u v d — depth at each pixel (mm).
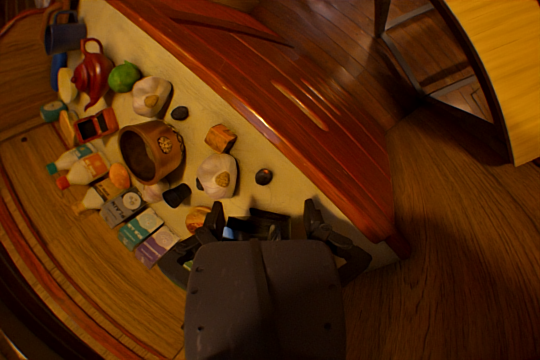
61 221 418
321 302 110
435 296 190
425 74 740
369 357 181
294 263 136
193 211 376
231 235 278
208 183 288
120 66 253
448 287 185
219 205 209
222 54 301
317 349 84
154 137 278
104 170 475
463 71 647
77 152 450
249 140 285
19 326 282
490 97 176
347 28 771
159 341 407
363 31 751
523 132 155
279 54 530
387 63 790
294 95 381
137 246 475
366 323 234
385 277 284
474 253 188
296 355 81
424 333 160
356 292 303
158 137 284
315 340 88
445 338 136
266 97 261
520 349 64
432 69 713
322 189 239
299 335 91
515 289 111
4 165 338
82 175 420
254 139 281
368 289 290
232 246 153
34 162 418
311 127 327
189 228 402
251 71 323
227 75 235
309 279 124
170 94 295
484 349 93
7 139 360
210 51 251
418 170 456
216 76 219
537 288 89
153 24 210
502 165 233
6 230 279
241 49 370
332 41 832
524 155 166
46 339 357
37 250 327
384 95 875
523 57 113
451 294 174
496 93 155
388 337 190
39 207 386
